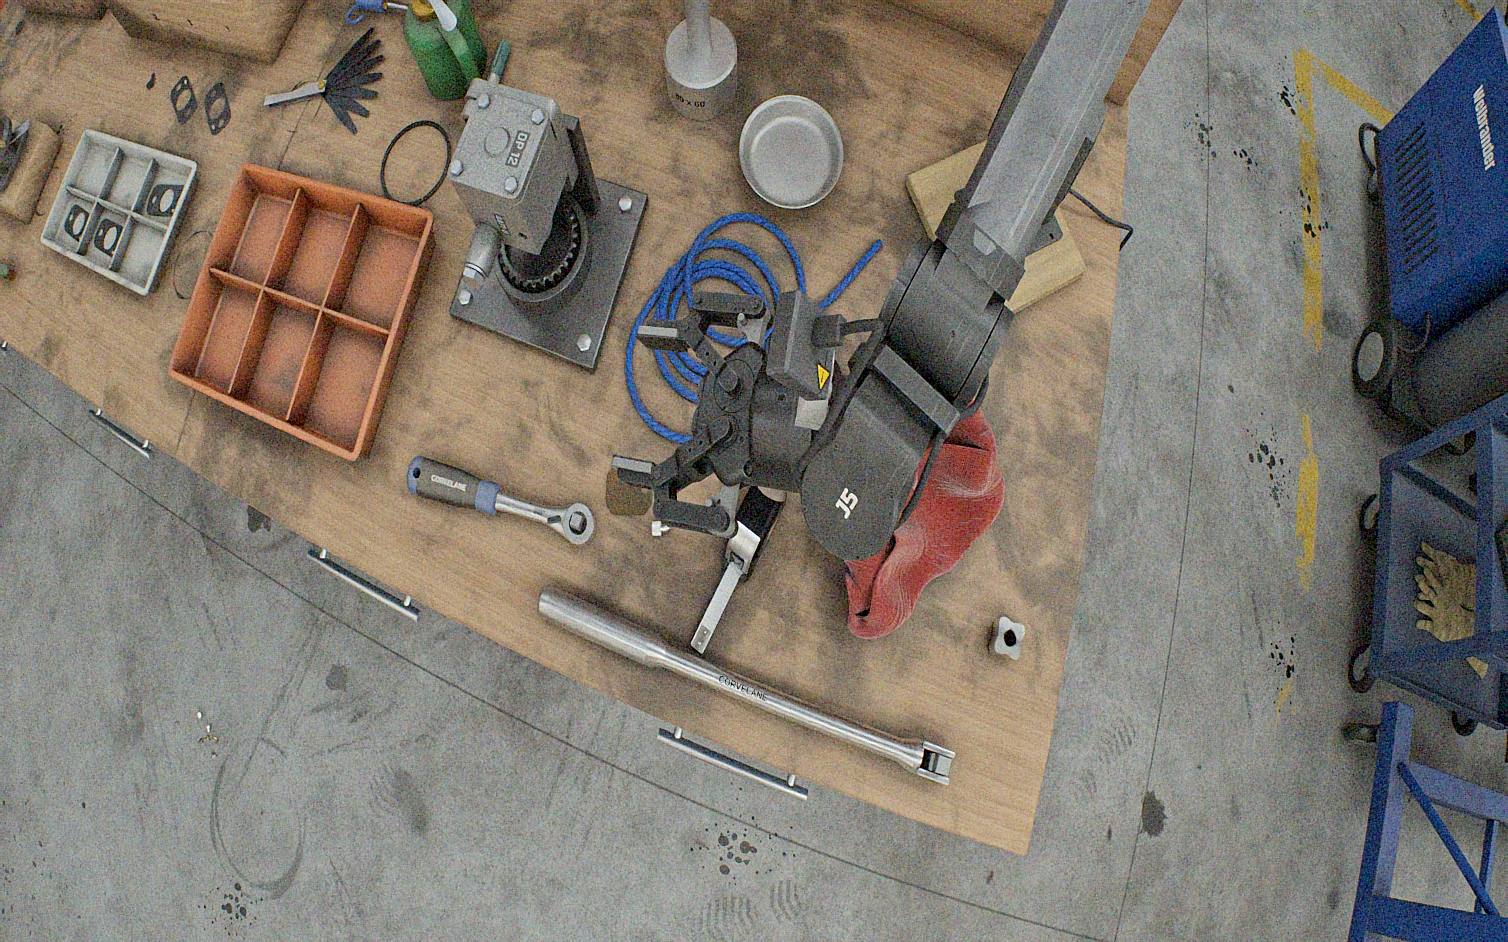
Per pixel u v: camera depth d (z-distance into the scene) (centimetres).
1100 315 75.1
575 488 71.3
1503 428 114.5
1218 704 151.3
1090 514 160.4
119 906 138.5
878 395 42.2
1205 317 170.5
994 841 64.6
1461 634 136.8
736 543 65.4
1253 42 190.1
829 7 82.8
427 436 72.3
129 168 79.7
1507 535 108.3
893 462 40.6
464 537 70.2
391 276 75.6
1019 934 142.2
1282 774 147.4
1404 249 154.1
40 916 135.8
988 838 64.7
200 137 80.6
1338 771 146.9
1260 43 190.2
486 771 149.1
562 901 143.9
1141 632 154.9
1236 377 167.4
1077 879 144.3
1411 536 145.2
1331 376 167.8
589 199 73.6
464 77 78.4
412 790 147.9
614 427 72.5
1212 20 191.1
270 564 157.4
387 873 144.0
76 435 163.8
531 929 142.5
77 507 159.6
